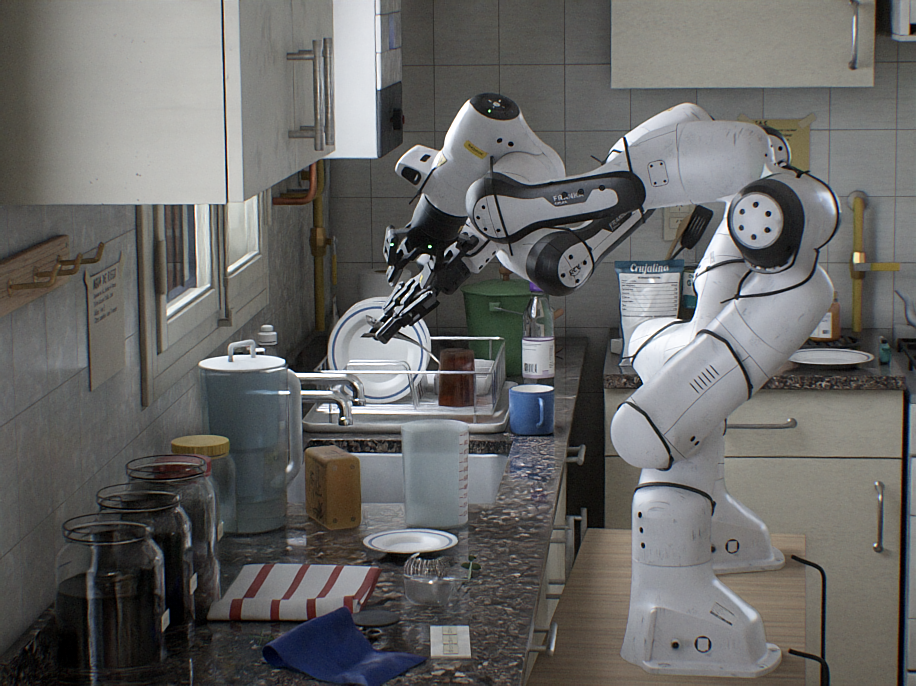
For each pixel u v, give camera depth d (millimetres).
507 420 4314
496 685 2743
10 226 2715
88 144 2577
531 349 4615
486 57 5261
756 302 3061
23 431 2773
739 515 3702
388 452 4191
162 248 3430
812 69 4893
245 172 2580
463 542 3430
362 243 5352
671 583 3171
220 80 2552
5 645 2699
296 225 4854
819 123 5216
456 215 3310
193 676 2791
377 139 4430
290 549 3400
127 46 2556
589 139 5268
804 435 4731
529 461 3989
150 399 3417
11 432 2722
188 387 3745
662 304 4783
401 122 4542
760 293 3048
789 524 4761
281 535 3485
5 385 2696
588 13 5225
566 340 5283
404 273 4775
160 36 2551
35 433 2826
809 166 5231
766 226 2982
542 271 3495
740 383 3094
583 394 5359
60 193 2588
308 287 5023
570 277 3500
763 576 3655
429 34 5265
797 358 4821
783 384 4690
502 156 3255
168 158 2571
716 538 3689
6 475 2701
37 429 2835
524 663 2847
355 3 4393
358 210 5341
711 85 4918
